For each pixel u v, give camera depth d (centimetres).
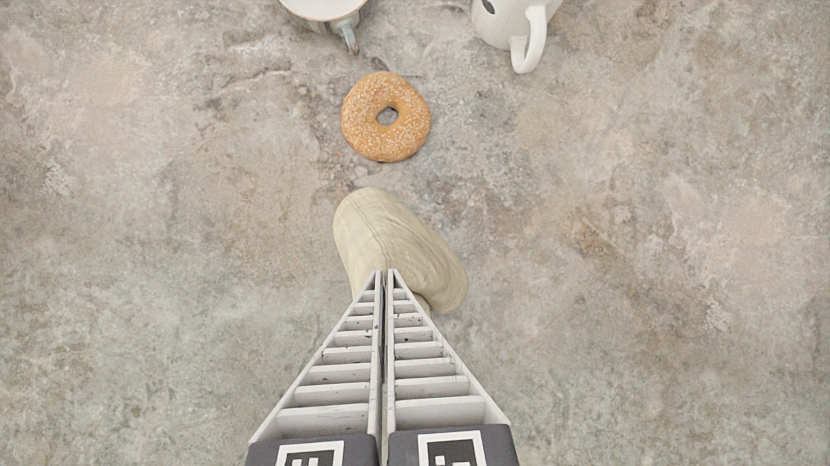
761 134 45.2
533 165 43.8
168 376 41.2
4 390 40.3
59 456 40.4
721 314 44.4
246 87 42.5
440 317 42.8
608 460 43.2
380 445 14.2
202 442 41.2
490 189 43.5
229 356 41.6
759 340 44.5
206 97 42.2
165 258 41.5
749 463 44.0
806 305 44.9
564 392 43.2
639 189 44.3
